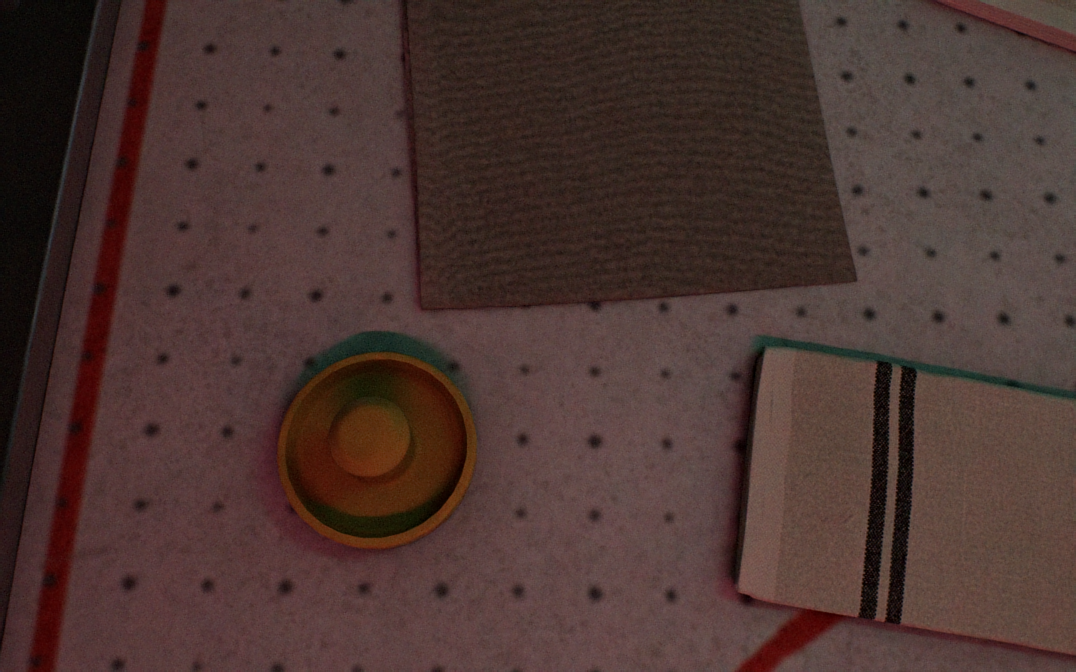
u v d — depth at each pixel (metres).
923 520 0.436
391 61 0.513
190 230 0.477
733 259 0.482
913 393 0.455
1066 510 0.441
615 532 0.439
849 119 0.514
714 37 0.521
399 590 0.427
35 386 0.438
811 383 0.454
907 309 0.481
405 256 0.478
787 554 0.429
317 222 0.482
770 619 0.430
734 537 0.441
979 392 0.456
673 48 0.518
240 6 0.520
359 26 0.519
